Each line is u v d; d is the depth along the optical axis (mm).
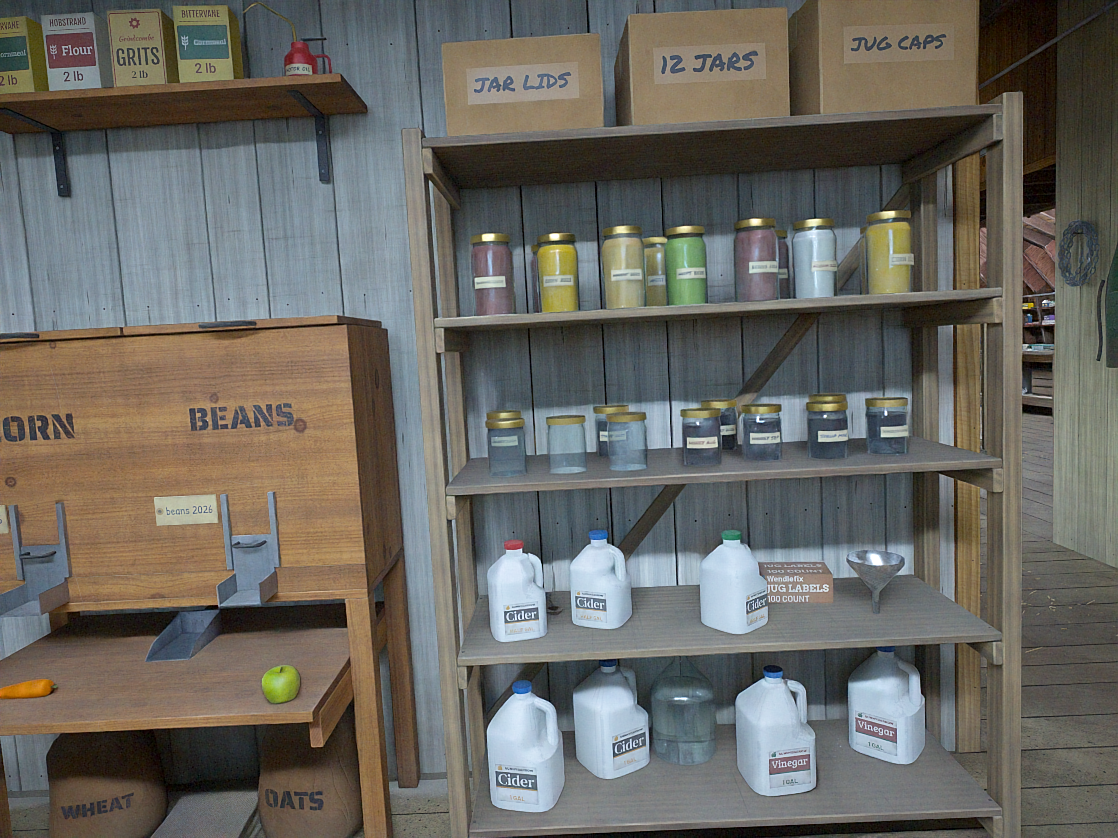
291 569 1598
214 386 1564
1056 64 3641
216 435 1573
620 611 1672
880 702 1756
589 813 1631
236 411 1568
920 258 1809
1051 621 2838
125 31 1702
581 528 1968
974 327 1889
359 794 1775
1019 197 1457
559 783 1691
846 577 1935
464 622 1899
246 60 1870
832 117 1448
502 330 1923
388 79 1869
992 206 1498
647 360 1925
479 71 1507
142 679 1556
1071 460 3677
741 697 1736
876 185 1876
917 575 1913
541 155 1575
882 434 1598
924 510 1858
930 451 1638
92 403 1571
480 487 1525
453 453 1859
